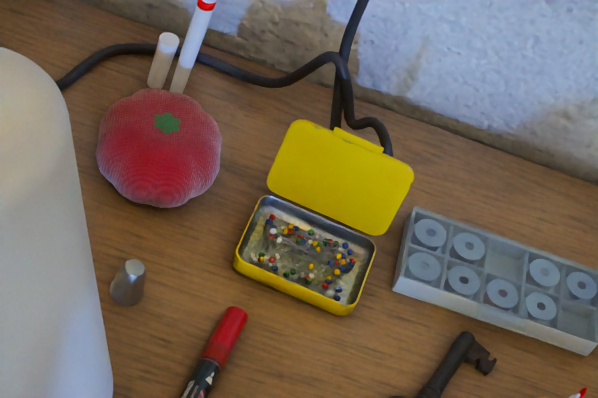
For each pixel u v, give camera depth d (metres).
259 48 0.915
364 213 0.810
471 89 0.906
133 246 0.783
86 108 0.835
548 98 0.898
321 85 0.930
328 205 0.813
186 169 0.777
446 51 0.885
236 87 0.882
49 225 0.511
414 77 0.908
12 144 0.490
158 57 0.839
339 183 0.802
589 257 0.881
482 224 0.871
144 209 0.802
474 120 0.926
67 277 0.544
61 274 0.538
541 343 0.826
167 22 0.913
